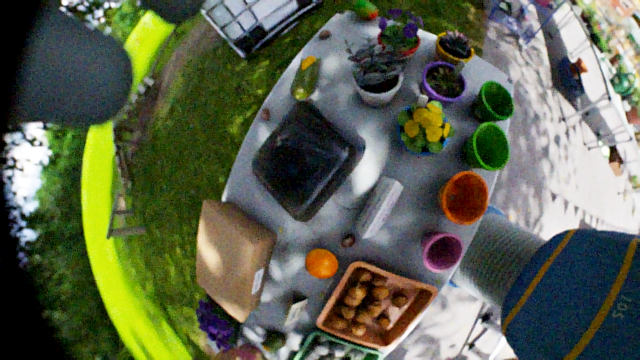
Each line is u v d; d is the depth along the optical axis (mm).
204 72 1343
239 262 279
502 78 465
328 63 476
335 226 405
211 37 1474
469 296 954
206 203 301
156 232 1016
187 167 1153
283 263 387
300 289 374
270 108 457
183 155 1175
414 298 362
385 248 394
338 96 456
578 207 1010
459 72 344
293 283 377
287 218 408
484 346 813
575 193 1039
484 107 367
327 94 458
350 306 322
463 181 380
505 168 1109
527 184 1083
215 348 277
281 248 395
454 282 734
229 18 774
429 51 479
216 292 259
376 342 302
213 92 1276
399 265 386
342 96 456
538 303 212
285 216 409
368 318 293
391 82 378
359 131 440
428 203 410
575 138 1135
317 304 366
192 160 1163
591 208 989
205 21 1621
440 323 918
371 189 418
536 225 1021
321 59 479
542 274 264
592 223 953
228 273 272
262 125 449
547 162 1105
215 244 284
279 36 1333
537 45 1344
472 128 437
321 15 1378
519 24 1147
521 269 369
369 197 413
